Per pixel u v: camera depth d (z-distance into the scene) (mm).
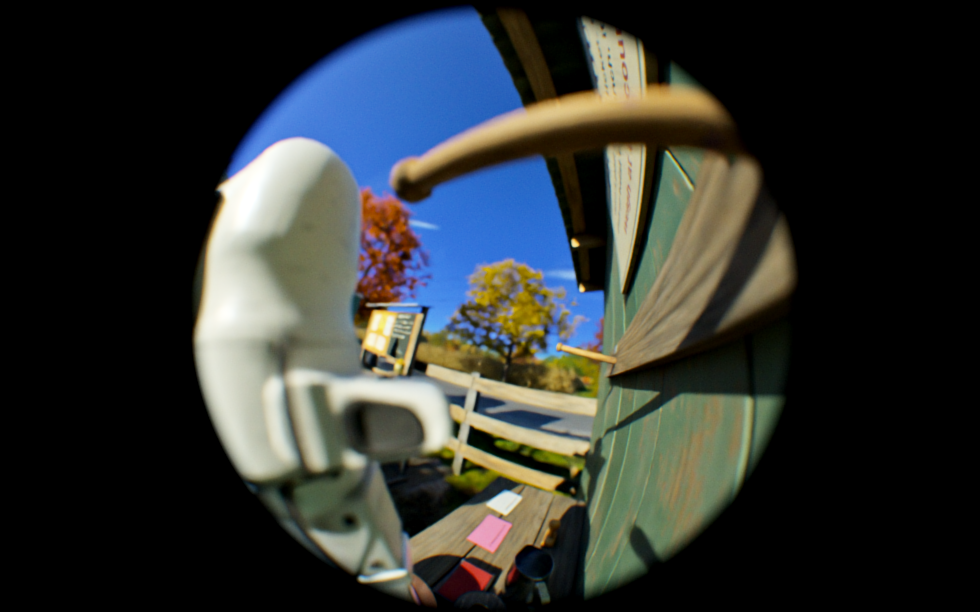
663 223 153
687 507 50
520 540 285
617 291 583
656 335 145
